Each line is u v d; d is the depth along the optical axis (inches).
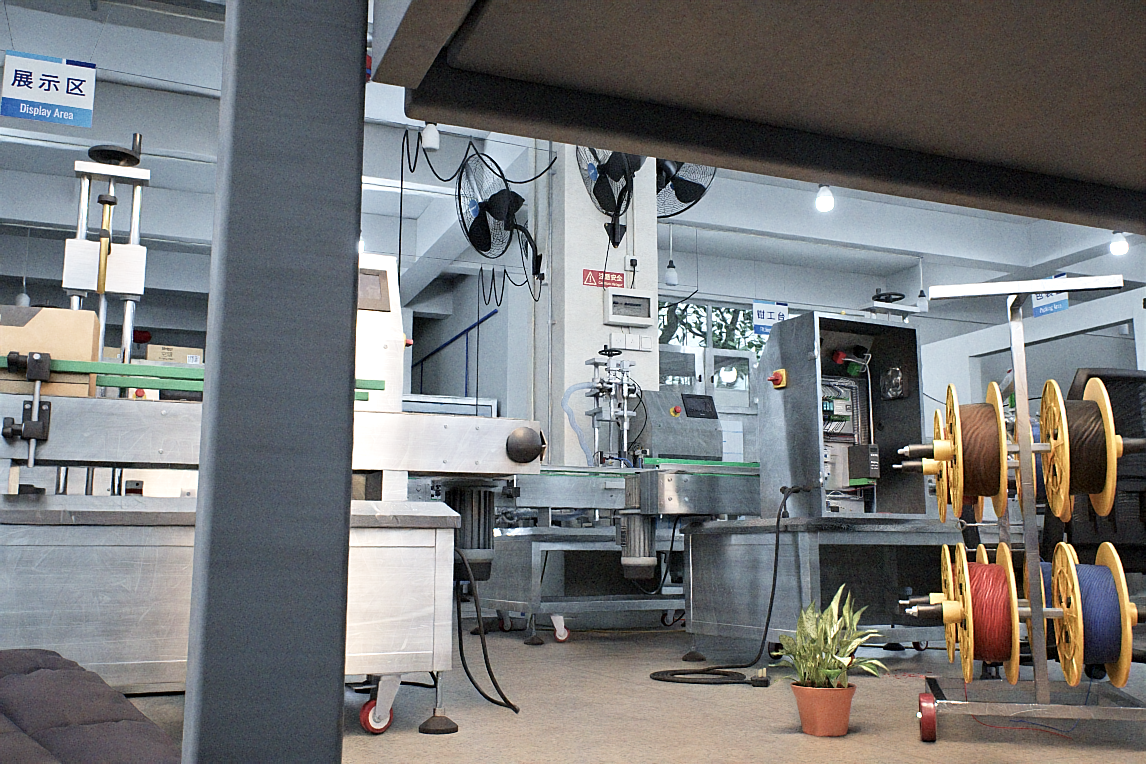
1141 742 88.65
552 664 151.07
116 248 101.34
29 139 278.54
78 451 87.76
